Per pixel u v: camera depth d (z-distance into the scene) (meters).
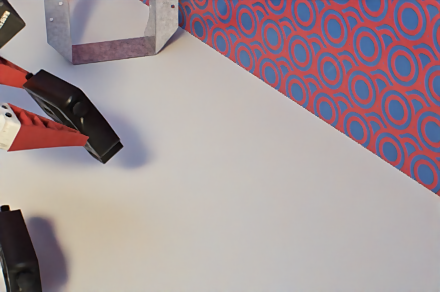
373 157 0.938
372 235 0.825
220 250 0.801
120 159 0.922
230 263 0.786
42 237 0.810
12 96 1.027
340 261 0.792
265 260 0.791
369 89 0.922
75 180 0.888
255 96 1.043
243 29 1.079
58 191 0.871
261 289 0.758
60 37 1.069
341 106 0.968
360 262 0.792
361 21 0.901
